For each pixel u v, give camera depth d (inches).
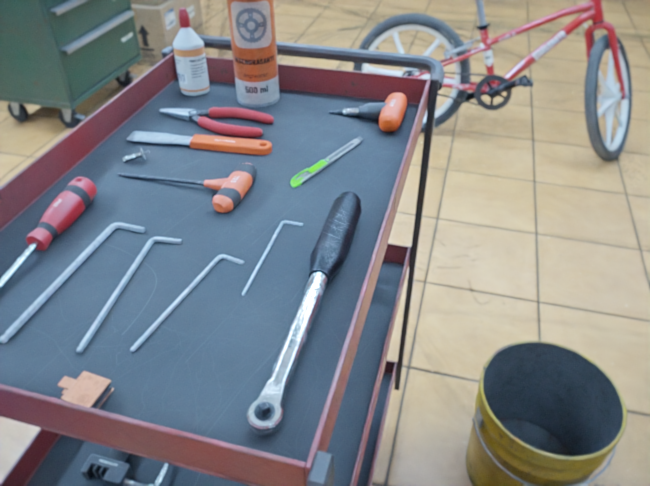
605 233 75.90
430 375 57.72
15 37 87.43
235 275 21.78
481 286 67.92
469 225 77.30
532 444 51.18
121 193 26.14
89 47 95.08
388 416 53.98
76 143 28.08
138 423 14.98
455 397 55.63
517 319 63.71
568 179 86.31
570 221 77.98
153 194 26.07
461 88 89.76
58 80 90.49
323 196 25.92
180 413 16.99
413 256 40.43
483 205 80.95
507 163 89.90
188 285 21.34
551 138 96.30
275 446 16.15
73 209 23.98
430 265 70.91
